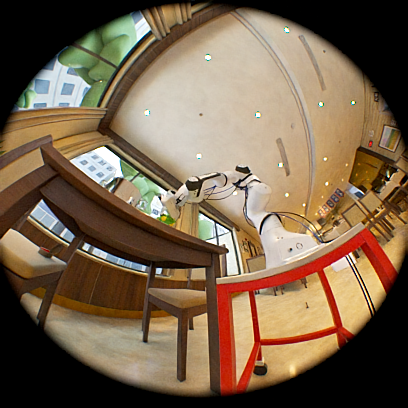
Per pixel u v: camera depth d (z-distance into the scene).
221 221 3.182
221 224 3.263
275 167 2.187
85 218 0.136
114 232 0.183
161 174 1.970
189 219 2.028
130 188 0.487
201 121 1.521
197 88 1.017
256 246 5.153
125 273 0.644
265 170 2.282
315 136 1.206
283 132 1.483
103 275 0.470
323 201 3.031
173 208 0.530
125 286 0.552
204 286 1.207
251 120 1.430
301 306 0.300
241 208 3.390
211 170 2.349
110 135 1.209
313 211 3.643
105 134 1.154
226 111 1.350
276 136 1.591
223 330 0.078
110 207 0.189
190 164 2.228
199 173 2.409
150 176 1.925
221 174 0.655
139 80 0.737
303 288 0.637
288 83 0.624
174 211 0.548
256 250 4.706
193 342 0.198
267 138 1.666
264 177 2.444
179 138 1.771
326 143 1.213
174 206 0.540
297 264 0.108
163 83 0.883
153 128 1.553
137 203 0.541
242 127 1.567
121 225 0.209
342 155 1.232
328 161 1.566
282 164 2.095
